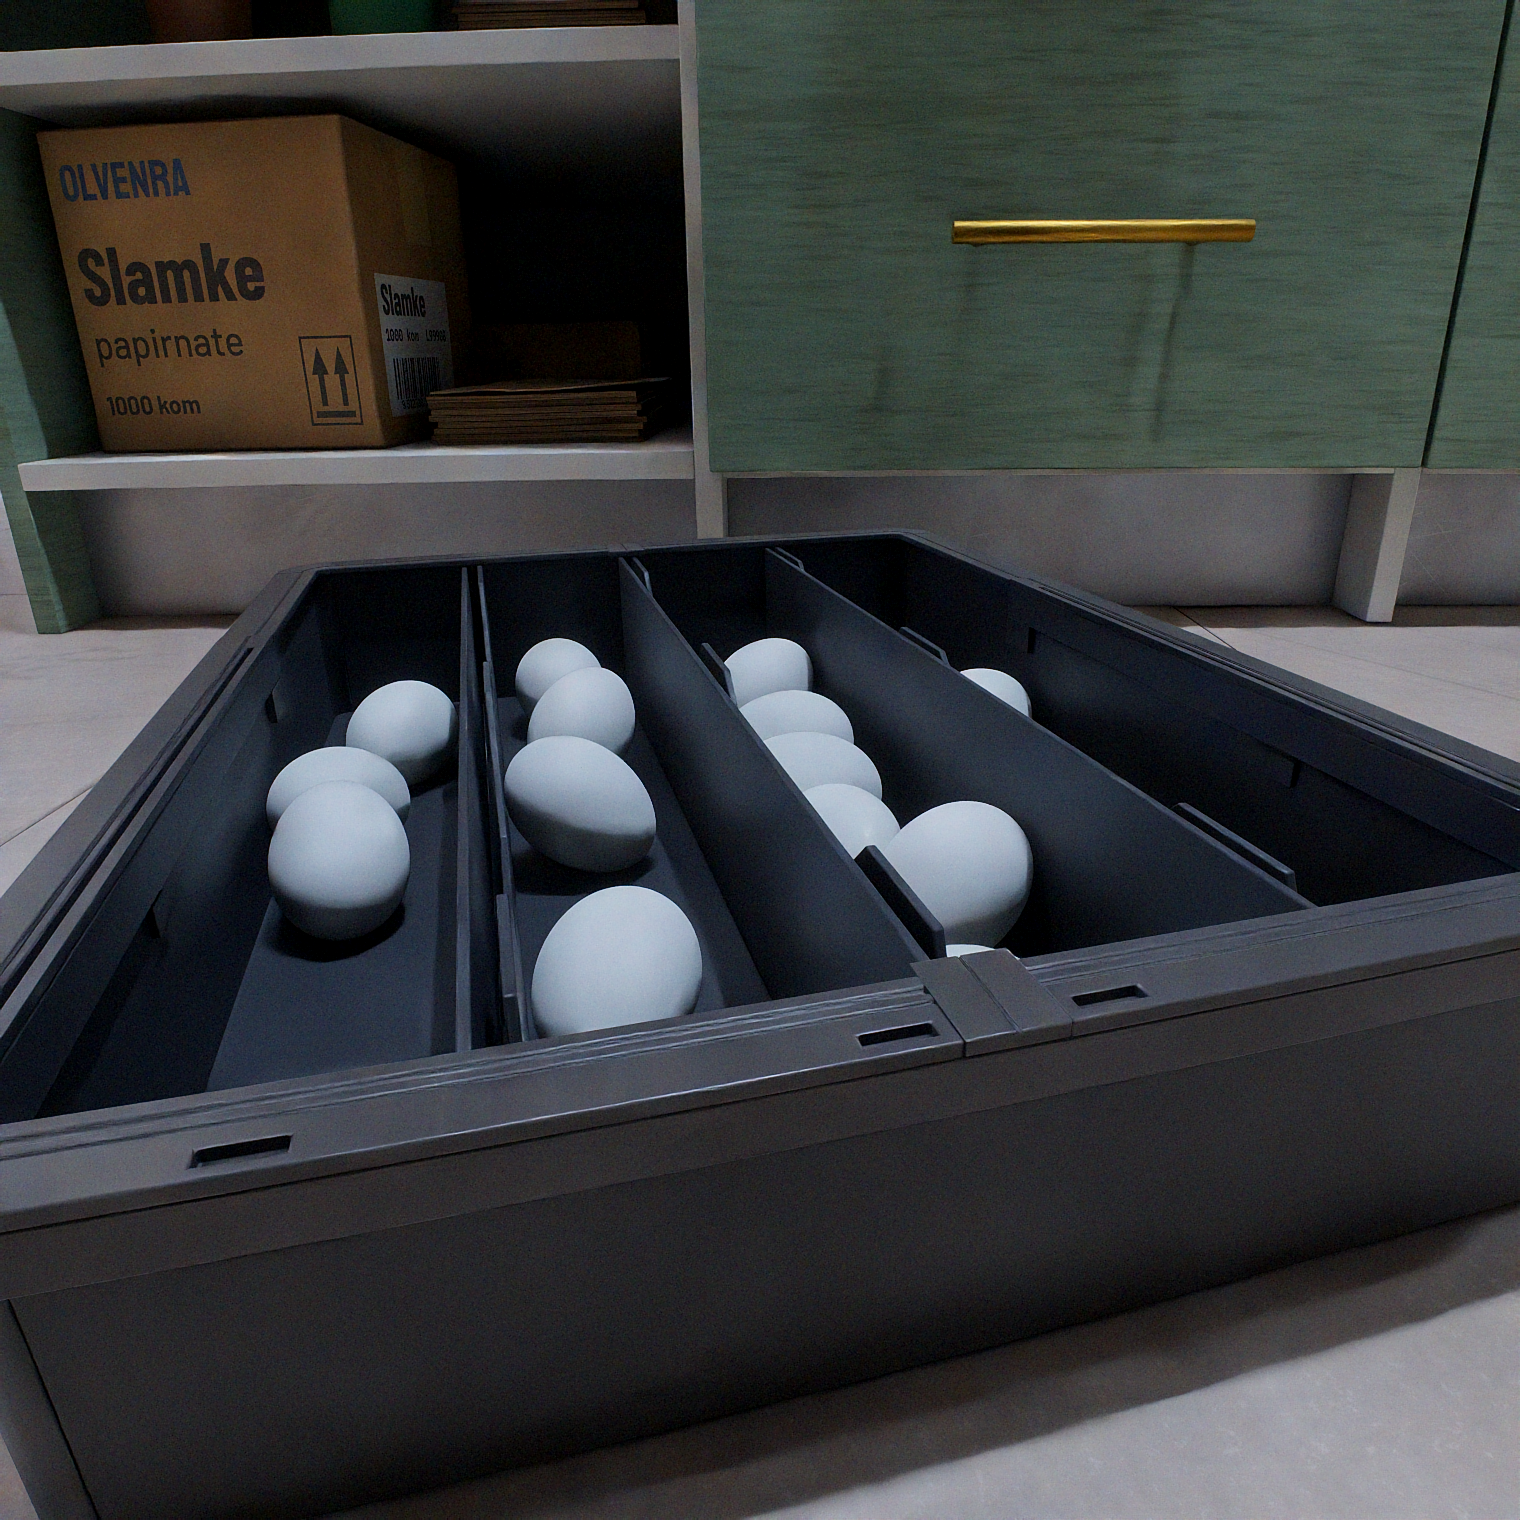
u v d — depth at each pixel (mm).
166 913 245
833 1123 156
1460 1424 185
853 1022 162
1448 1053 204
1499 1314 207
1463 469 681
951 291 633
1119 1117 186
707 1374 182
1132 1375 197
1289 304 631
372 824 327
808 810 244
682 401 1323
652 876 369
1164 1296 208
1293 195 609
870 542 583
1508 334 634
